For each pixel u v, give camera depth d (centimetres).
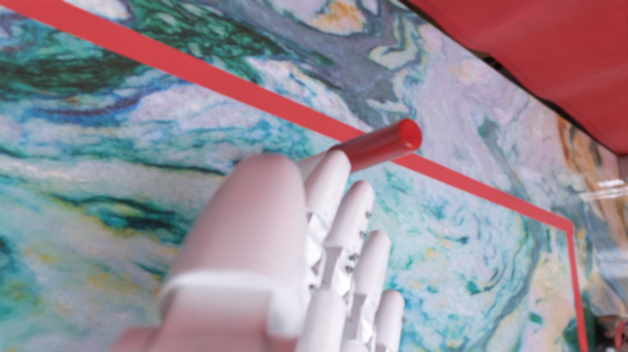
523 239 44.2
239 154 26.0
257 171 5.3
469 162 41.3
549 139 53.4
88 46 22.0
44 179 19.5
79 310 19.2
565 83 50.9
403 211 33.9
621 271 57.8
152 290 21.3
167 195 22.8
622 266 58.4
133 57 23.3
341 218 14.0
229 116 26.2
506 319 39.2
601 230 56.8
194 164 24.1
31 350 17.9
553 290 45.6
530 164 48.8
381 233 15.8
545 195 49.4
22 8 20.5
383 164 33.7
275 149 27.7
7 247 18.2
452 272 36.0
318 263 11.6
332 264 12.5
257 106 27.6
